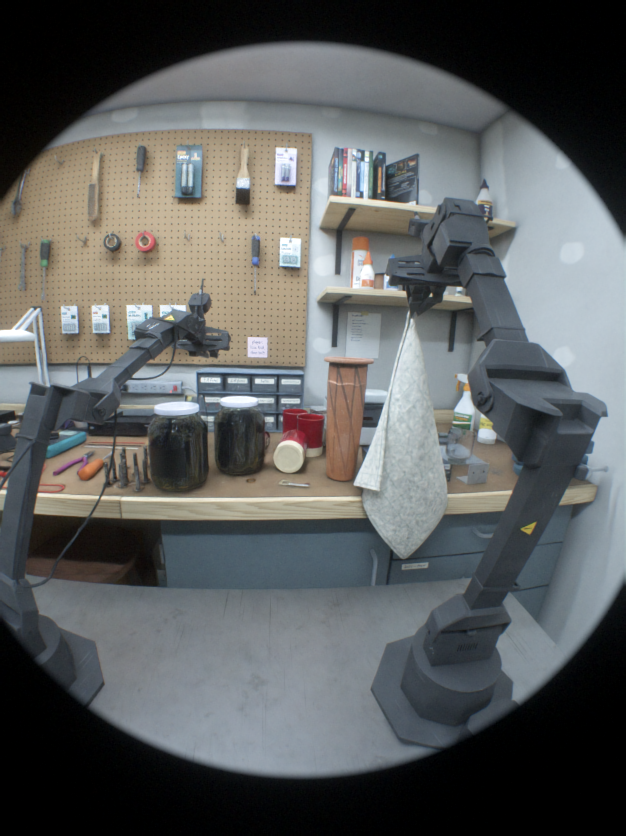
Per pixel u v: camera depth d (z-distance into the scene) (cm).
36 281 111.0
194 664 44.3
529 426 25.6
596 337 74.5
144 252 110.4
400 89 95.6
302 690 41.3
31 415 38.0
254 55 80.7
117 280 114.3
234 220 113.9
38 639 33.6
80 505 61.7
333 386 70.2
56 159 97.4
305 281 120.6
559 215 82.6
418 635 42.1
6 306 111.4
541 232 91.0
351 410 70.0
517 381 29.7
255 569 73.1
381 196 100.4
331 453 73.9
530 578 82.1
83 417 40.9
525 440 26.2
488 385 28.9
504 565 30.6
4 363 115.8
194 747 31.5
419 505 62.0
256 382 111.1
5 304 111.2
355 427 71.4
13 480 36.4
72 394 39.6
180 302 118.2
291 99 105.7
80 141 101.2
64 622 48.2
